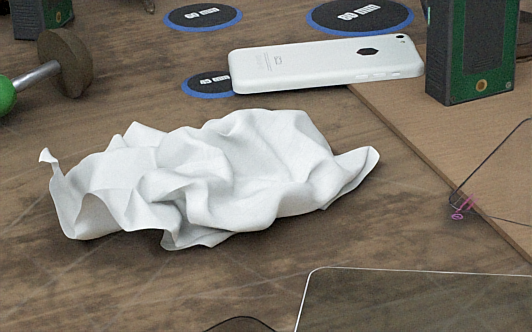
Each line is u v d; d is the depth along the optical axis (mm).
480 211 638
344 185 654
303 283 591
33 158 723
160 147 649
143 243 631
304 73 785
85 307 581
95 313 577
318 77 783
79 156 723
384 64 789
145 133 702
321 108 765
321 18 897
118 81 818
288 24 896
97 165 657
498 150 695
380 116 747
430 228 630
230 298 582
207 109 772
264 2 940
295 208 639
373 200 659
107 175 653
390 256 608
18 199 679
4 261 622
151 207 611
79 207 663
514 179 664
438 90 751
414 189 668
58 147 735
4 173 708
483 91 756
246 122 639
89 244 633
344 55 807
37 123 766
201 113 767
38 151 731
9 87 754
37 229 649
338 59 802
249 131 637
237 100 782
